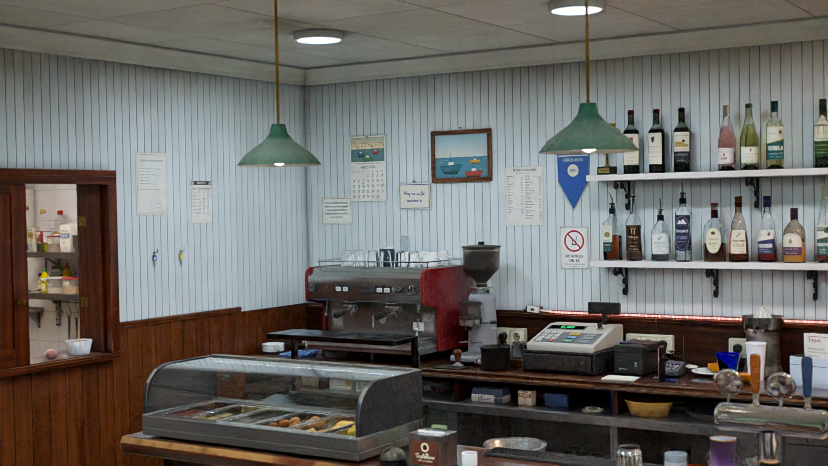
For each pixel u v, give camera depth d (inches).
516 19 189.60
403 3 172.48
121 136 208.51
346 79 247.48
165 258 217.87
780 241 199.73
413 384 144.20
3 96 186.80
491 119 229.49
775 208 200.02
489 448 141.46
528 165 225.39
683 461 122.05
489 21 191.17
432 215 237.58
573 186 220.22
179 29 193.47
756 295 202.24
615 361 200.49
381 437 138.05
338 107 249.57
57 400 195.96
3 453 186.58
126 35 199.07
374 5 173.75
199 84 225.93
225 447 145.02
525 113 225.40
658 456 210.75
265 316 242.85
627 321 214.47
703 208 206.87
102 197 204.27
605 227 212.71
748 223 202.61
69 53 197.68
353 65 243.73
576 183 219.86
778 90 199.13
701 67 206.28
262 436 141.65
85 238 206.08
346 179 249.01
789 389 127.80
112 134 206.68
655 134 206.54
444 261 229.30
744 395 181.45
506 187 228.07
